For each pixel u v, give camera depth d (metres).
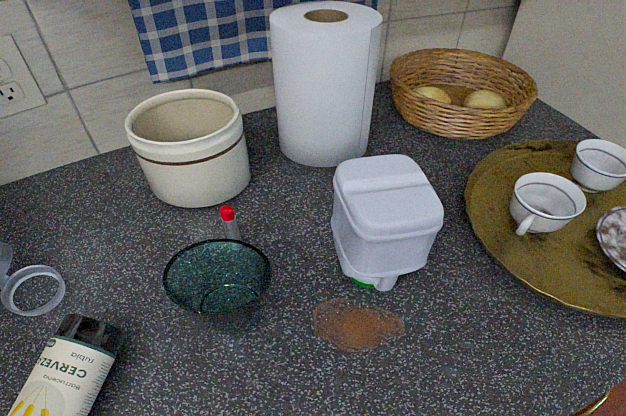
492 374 0.405
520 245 0.512
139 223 0.534
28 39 0.444
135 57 0.529
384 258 0.366
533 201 0.539
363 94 0.513
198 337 0.433
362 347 0.428
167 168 0.483
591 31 0.606
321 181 0.585
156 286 0.473
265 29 0.524
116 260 0.496
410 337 0.435
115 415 0.373
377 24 0.444
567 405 0.379
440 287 0.475
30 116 0.525
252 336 0.435
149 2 0.430
